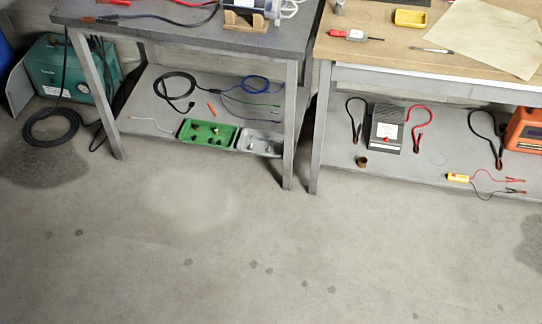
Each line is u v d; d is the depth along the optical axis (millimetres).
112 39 2851
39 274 2222
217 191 2499
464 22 1864
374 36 1820
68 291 2170
